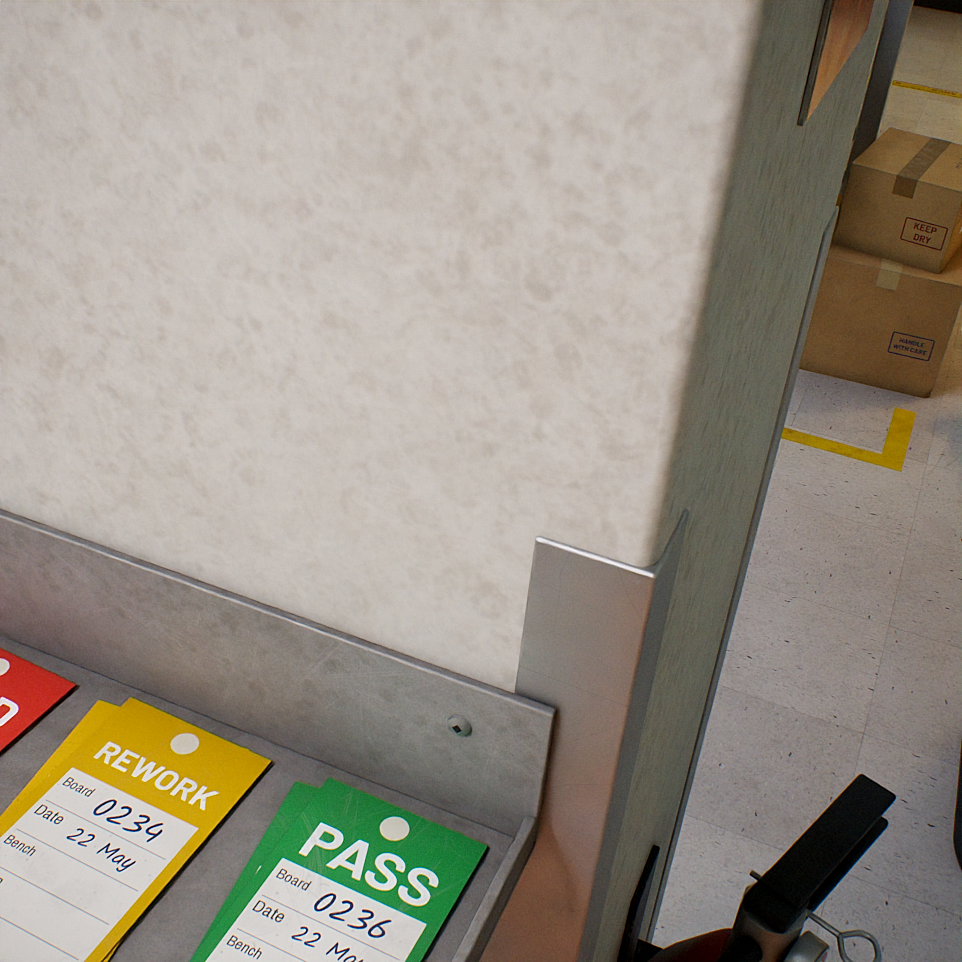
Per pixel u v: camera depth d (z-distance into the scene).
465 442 0.359
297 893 0.399
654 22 0.281
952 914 1.853
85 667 0.474
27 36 0.350
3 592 0.471
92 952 0.377
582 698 0.388
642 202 0.303
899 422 2.989
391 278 0.342
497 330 0.337
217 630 0.433
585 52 0.291
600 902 0.468
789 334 0.549
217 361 0.381
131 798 0.425
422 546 0.385
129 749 0.442
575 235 0.314
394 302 0.345
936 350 3.021
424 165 0.321
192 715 0.460
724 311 0.340
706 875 1.876
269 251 0.353
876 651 2.316
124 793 0.426
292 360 0.369
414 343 0.349
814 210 0.495
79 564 0.445
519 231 0.320
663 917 1.810
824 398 3.055
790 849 0.632
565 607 0.373
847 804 0.659
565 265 0.319
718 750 2.084
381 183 0.329
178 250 0.366
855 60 0.477
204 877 0.404
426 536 0.383
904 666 2.289
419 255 0.335
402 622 0.405
